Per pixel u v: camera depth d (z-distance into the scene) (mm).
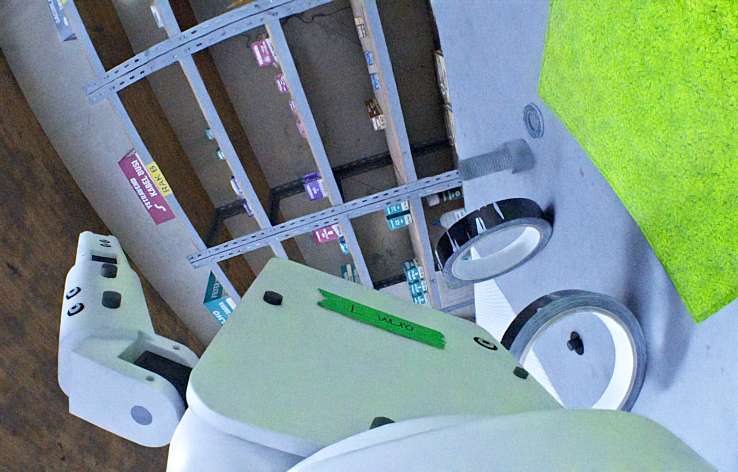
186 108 1614
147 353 57
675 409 176
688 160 128
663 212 156
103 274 67
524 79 266
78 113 1483
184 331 2461
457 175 1631
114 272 69
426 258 1913
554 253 316
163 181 1408
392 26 1548
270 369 52
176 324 2388
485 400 68
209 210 1878
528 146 299
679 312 164
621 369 214
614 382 217
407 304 119
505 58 283
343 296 101
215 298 1925
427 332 96
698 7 90
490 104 354
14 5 1042
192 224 1646
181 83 1534
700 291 139
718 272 125
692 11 94
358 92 1727
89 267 68
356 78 1682
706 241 129
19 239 1231
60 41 1242
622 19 135
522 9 225
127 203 1852
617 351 220
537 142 283
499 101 329
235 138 1565
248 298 74
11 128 1238
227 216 2017
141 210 1897
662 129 139
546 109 250
